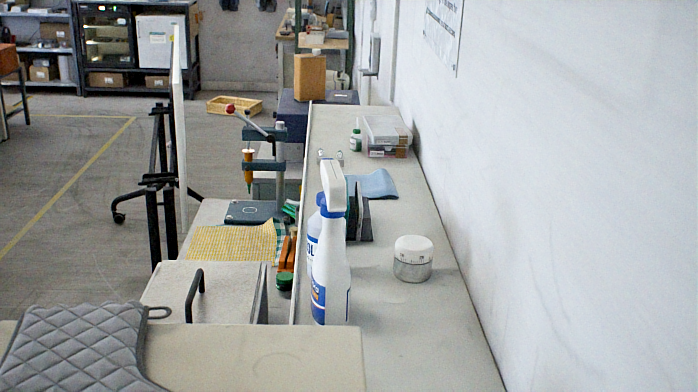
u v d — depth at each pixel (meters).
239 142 5.426
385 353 0.871
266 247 1.847
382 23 2.679
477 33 1.012
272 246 1.854
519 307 0.771
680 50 0.432
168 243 2.634
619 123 0.520
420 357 0.865
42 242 3.671
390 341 0.896
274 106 6.500
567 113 0.632
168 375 0.596
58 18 6.703
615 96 0.528
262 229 1.947
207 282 1.155
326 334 0.665
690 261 0.415
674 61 0.439
